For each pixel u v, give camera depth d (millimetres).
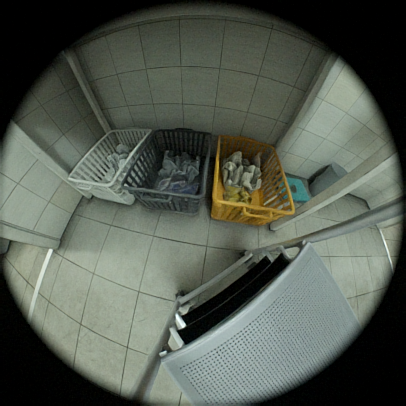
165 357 104
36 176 374
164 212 684
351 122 379
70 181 520
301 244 211
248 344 114
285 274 162
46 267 455
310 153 664
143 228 632
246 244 610
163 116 661
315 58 236
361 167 182
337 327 106
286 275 161
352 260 533
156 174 780
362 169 180
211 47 315
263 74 372
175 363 100
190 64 390
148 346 356
